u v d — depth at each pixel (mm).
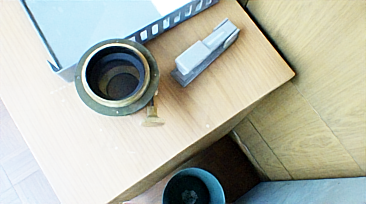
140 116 577
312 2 493
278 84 607
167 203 1180
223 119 584
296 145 855
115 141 564
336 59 520
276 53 623
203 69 600
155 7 629
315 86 617
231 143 1360
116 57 506
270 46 626
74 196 537
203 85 599
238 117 847
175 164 961
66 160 552
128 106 478
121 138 566
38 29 605
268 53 622
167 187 1090
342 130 624
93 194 540
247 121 1089
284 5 557
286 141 898
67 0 625
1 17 613
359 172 658
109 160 555
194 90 595
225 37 578
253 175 1331
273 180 1230
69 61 593
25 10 606
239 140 1295
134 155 559
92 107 475
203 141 829
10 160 1297
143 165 556
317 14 499
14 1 623
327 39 512
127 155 559
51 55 588
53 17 614
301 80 647
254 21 674
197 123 579
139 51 501
